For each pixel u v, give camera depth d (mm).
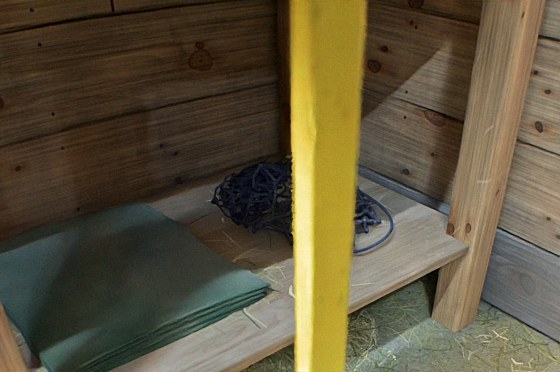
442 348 1173
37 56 944
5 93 941
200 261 956
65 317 815
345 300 319
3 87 934
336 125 251
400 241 1080
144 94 1113
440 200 1261
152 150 1191
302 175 272
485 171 978
